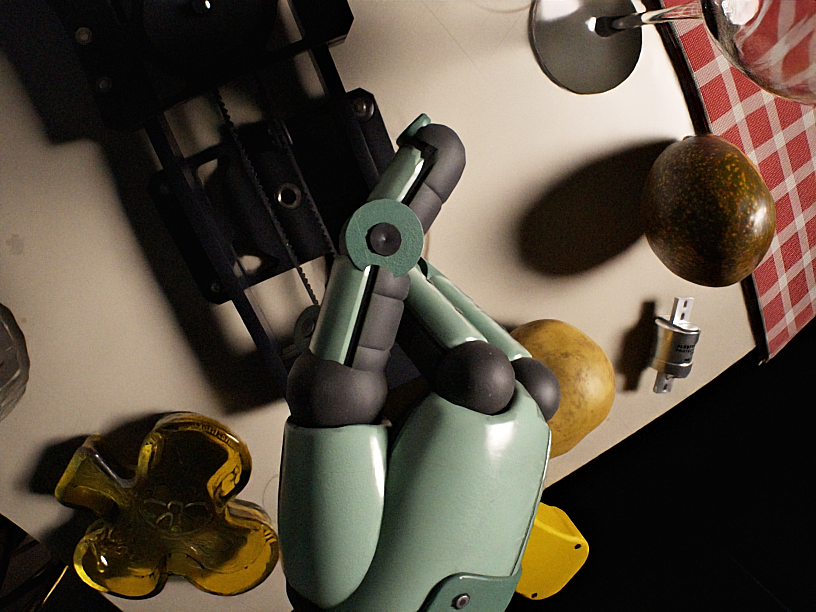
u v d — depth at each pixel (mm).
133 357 259
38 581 438
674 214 243
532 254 298
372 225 87
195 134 234
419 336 96
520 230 291
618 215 304
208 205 239
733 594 1591
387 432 90
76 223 232
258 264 260
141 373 263
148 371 263
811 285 362
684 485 1763
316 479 84
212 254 223
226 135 238
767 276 341
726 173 230
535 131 275
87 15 177
